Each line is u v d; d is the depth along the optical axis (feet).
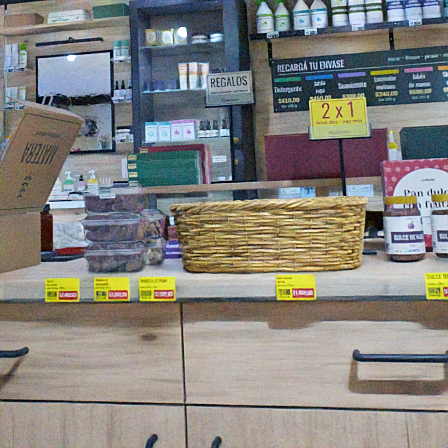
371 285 3.945
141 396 4.242
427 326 3.942
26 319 4.479
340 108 5.526
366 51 13.926
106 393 4.292
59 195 14.208
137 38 13.780
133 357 4.288
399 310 3.988
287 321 4.117
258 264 4.346
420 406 3.889
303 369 4.056
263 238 4.353
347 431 3.953
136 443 4.206
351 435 3.946
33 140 4.986
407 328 3.964
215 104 6.702
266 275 4.210
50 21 15.101
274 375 4.087
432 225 4.646
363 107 5.498
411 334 3.955
